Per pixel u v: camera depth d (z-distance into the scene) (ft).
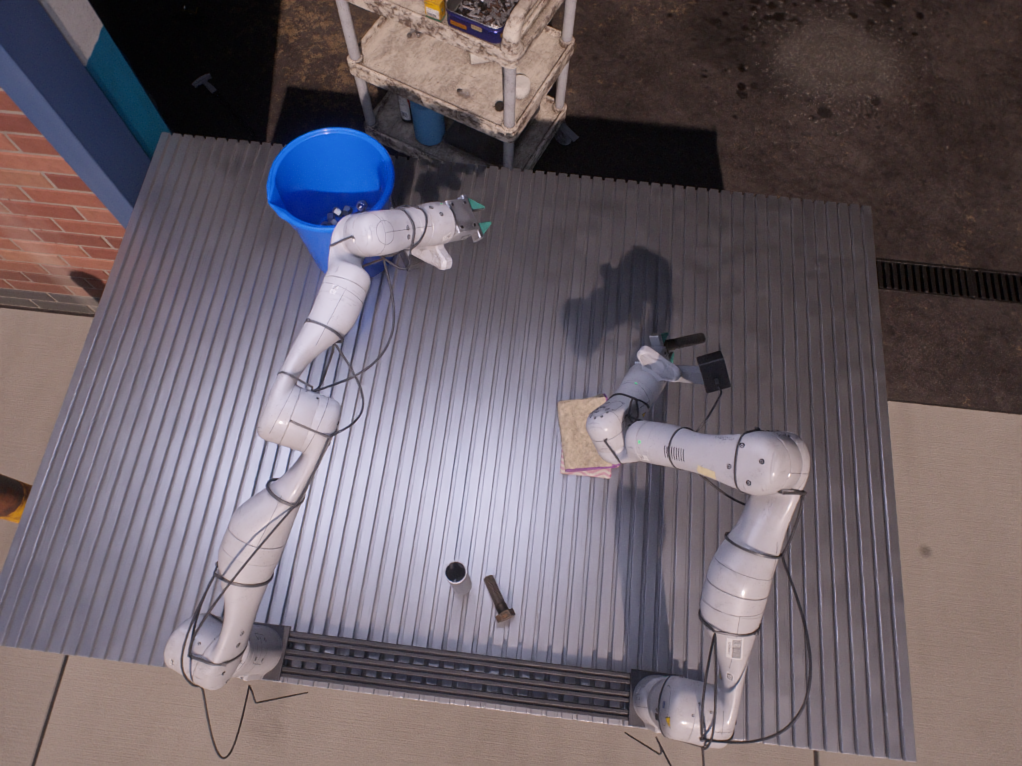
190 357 5.389
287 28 10.546
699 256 5.771
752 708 4.555
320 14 10.656
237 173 6.008
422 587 4.838
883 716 4.583
